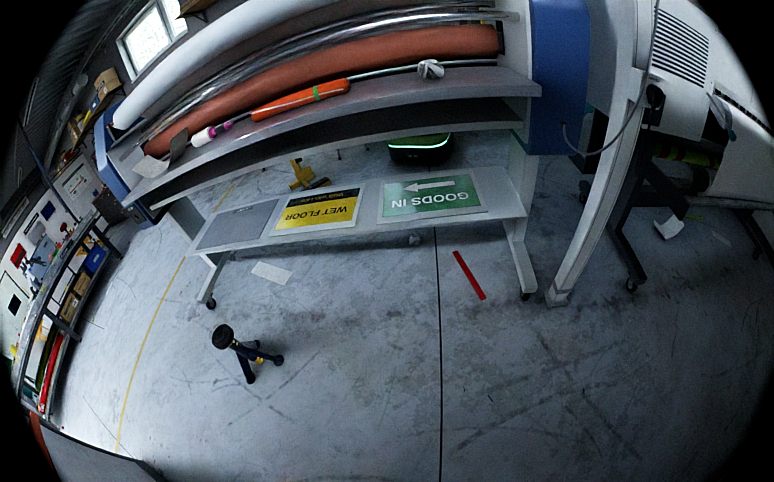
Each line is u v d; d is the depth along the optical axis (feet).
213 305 4.591
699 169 1.573
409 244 4.681
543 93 1.611
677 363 2.034
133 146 2.136
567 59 1.327
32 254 5.108
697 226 3.228
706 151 2.447
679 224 3.228
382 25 1.476
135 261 7.191
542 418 2.412
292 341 3.842
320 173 7.194
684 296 2.570
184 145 2.388
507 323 3.353
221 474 2.424
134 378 3.704
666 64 0.963
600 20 1.194
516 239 3.634
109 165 2.108
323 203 3.765
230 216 4.279
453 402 2.841
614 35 1.139
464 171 3.605
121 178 2.373
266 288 4.694
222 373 3.620
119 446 2.472
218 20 1.315
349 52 1.967
